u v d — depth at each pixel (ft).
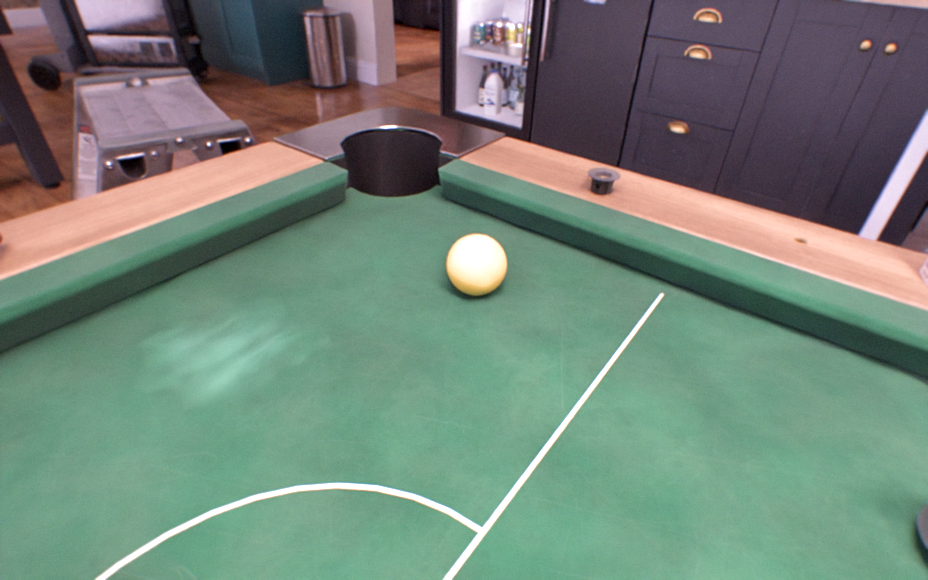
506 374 1.163
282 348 1.202
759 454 1.012
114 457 0.947
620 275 1.513
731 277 1.312
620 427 1.052
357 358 1.185
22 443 0.963
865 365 1.237
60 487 0.894
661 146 7.514
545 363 1.197
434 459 0.972
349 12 12.378
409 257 1.546
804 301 1.234
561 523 0.878
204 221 1.406
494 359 1.201
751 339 1.299
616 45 7.273
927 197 5.944
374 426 1.029
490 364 1.187
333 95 12.007
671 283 1.490
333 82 12.320
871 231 4.144
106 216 1.407
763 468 0.986
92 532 0.833
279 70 12.431
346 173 1.714
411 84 13.081
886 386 1.181
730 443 1.031
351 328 1.270
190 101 3.086
